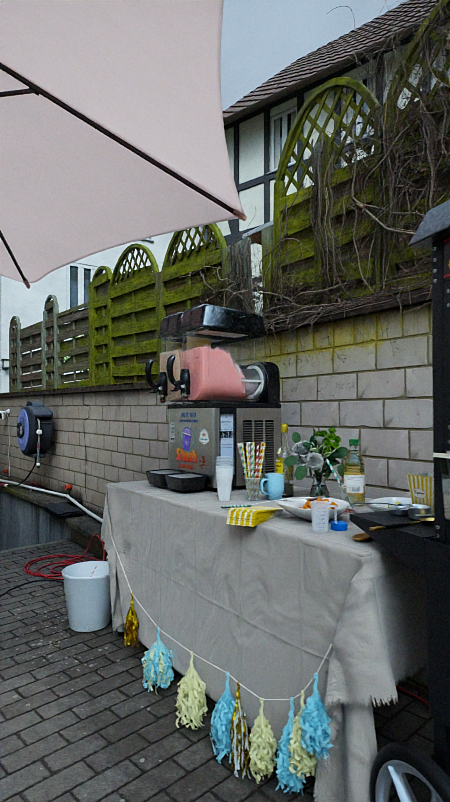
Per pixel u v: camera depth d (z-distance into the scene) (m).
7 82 2.015
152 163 2.203
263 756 1.468
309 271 2.622
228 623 1.708
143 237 2.576
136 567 2.290
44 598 3.037
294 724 1.375
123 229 2.557
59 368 5.984
